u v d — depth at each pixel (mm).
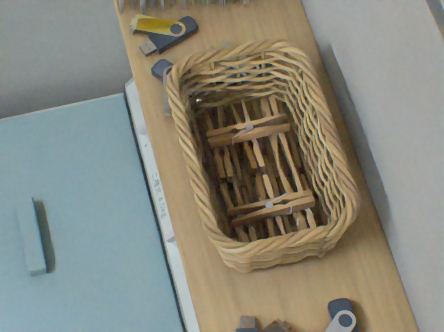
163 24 1154
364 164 1072
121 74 1838
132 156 1736
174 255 1634
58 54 1763
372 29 953
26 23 1691
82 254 1657
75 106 1781
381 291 1022
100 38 1757
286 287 1025
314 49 1151
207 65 1076
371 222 1056
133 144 1746
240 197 1050
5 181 1717
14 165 1730
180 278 1616
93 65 1804
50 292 1628
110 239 1668
